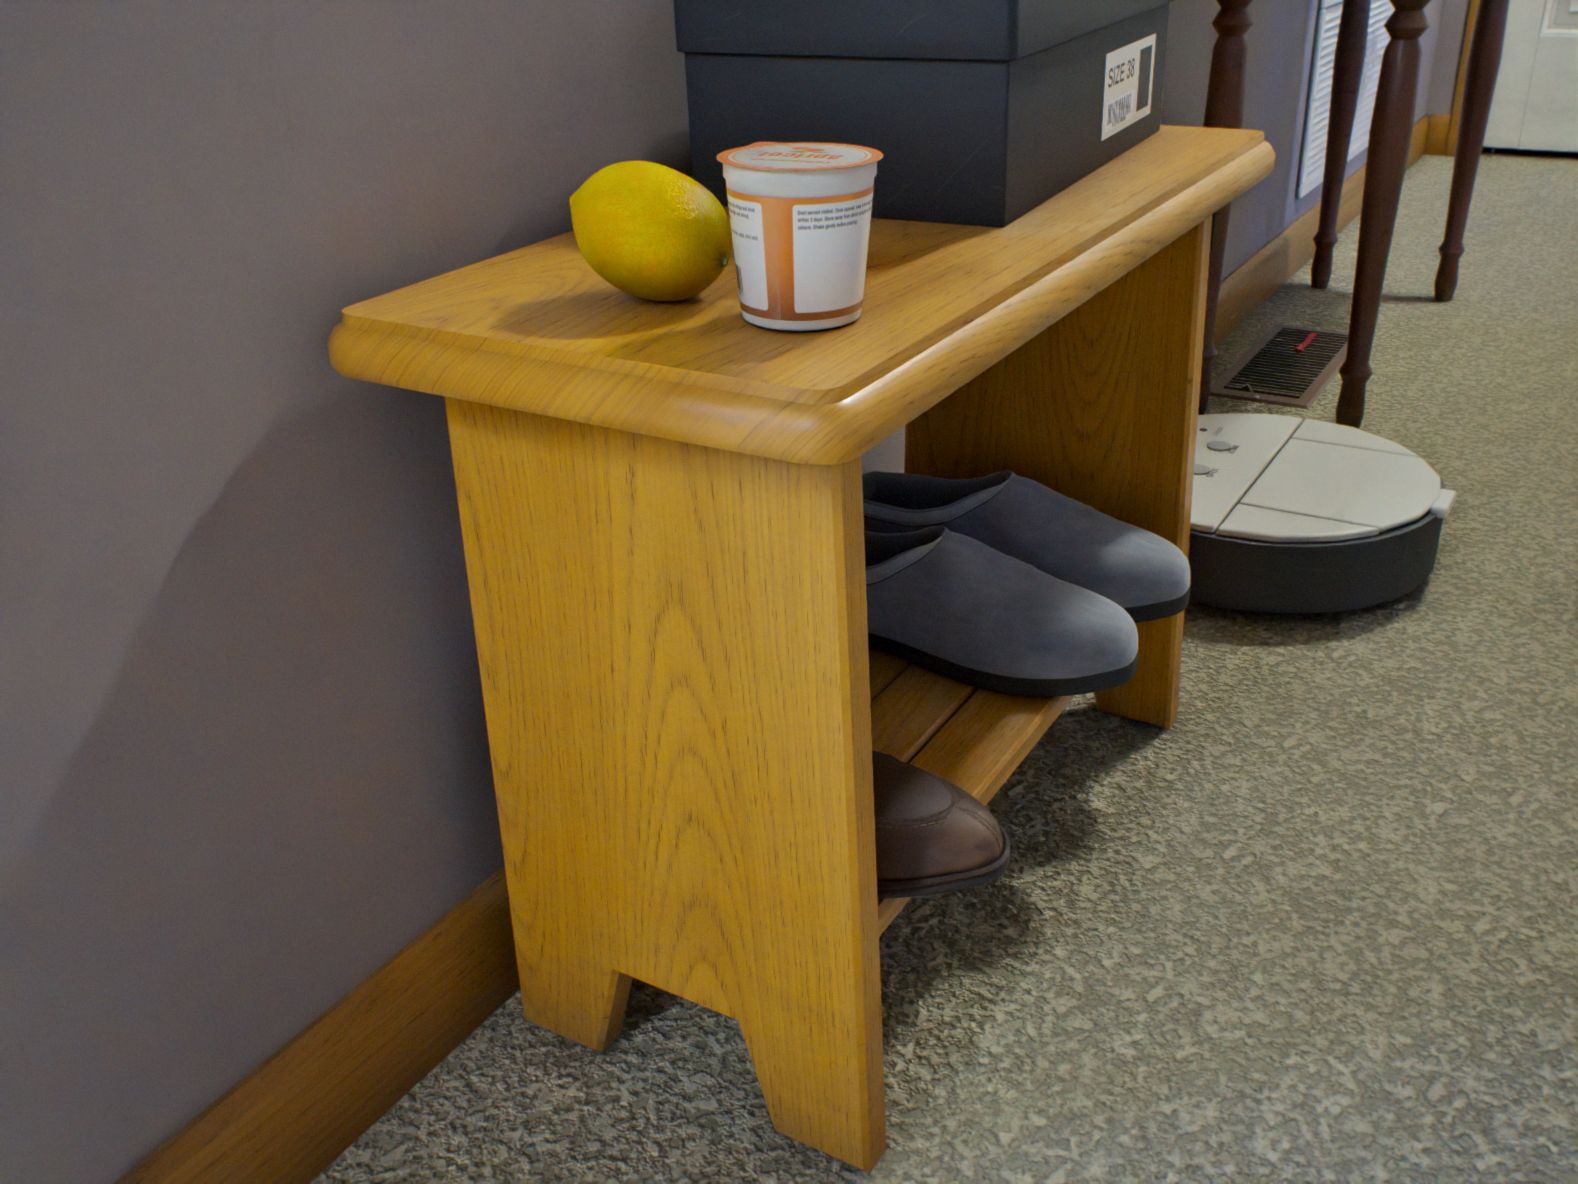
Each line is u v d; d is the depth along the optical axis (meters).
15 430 0.570
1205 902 0.969
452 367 0.629
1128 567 1.009
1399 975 0.901
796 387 0.550
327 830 0.759
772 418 0.552
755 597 0.655
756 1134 0.805
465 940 0.861
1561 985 0.889
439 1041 0.858
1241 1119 0.804
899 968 0.921
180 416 0.632
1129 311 1.036
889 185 0.790
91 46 0.565
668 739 0.722
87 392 0.592
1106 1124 0.803
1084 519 1.045
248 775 0.706
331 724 0.746
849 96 0.779
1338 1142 0.788
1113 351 1.054
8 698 0.590
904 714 0.927
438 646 0.803
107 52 0.571
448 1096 0.838
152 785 0.659
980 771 0.866
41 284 0.567
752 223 0.593
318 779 0.746
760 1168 0.784
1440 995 0.884
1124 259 0.771
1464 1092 0.816
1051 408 1.097
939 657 0.963
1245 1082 0.827
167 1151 0.705
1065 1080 0.833
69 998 0.645
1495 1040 0.850
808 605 0.641
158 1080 0.697
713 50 0.800
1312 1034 0.859
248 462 0.668
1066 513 1.047
